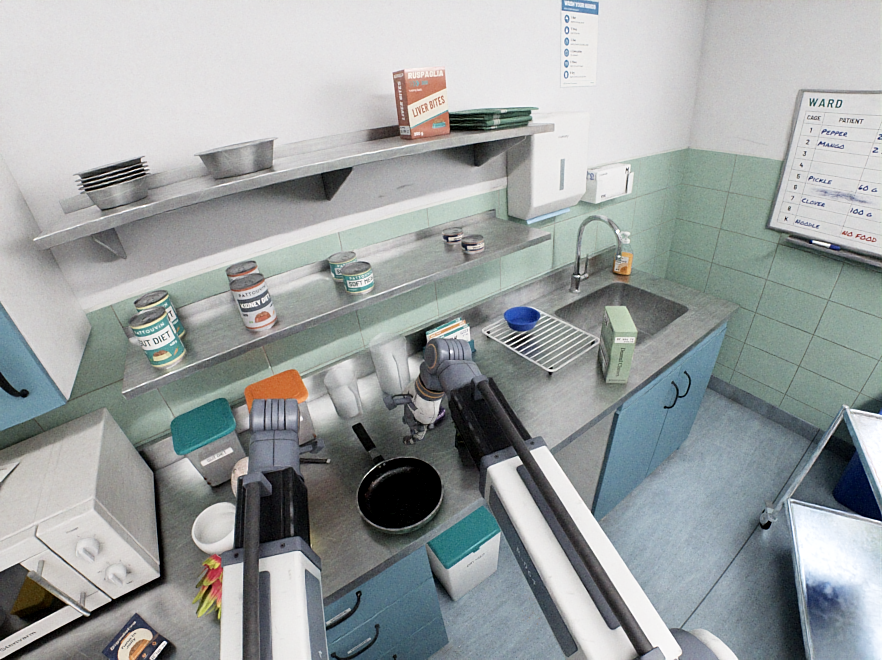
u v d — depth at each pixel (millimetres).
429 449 1041
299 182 982
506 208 1414
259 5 759
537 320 1399
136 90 704
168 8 671
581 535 379
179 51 717
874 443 1030
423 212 1229
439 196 1237
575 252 1623
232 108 825
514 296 1599
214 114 809
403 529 804
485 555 1435
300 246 1055
